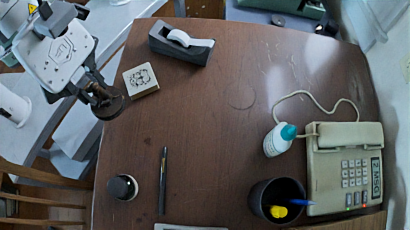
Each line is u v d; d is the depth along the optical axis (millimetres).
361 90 481
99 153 423
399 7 321
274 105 457
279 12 674
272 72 492
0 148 537
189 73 489
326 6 707
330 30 636
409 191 301
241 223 377
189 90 474
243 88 477
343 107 463
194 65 497
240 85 479
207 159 422
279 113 456
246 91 474
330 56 516
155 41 467
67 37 234
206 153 426
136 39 526
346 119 451
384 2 382
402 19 334
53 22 146
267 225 374
